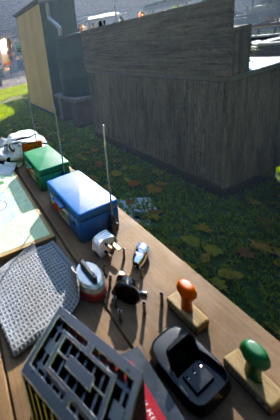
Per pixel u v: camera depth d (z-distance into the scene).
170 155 1.803
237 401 0.288
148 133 1.964
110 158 2.196
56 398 0.189
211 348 0.338
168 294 0.415
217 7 1.253
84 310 0.416
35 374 0.205
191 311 0.367
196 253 1.182
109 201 0.556
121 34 1.961
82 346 0.217
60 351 0.224
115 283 0.432
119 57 2.048
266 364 0.272
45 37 3.473
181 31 1.470
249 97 1.376
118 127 2.324
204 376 0.303
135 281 0.419
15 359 0.370
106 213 0.555
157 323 0.378
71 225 0.584
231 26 1.215
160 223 1.410
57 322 0.248
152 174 1.877
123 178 1.869
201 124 1.511
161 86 1.731
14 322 0.412
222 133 1.402
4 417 0.313
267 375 0.303
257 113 1.419
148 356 0.343
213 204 1.468
